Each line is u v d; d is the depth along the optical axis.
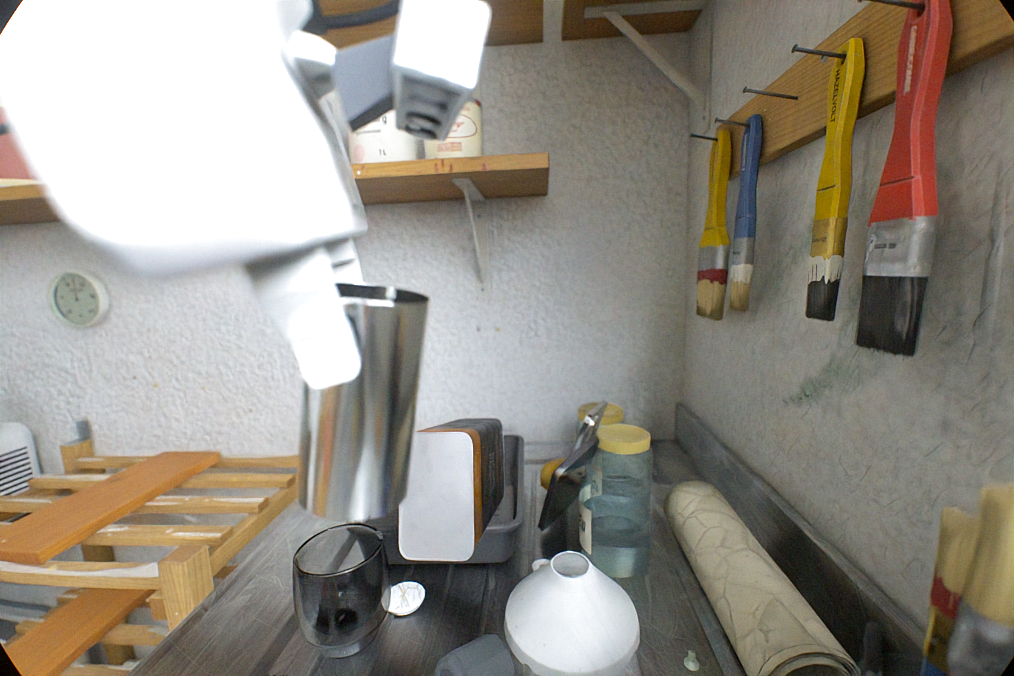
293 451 0.855
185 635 0.390
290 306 0.130
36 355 0.860
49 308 0.842
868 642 0.209
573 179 0.739
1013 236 0.226
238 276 0.806
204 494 0.884
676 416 0.778
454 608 0.419
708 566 0.393
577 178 0.738
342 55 0.149
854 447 0.350
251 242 0.082
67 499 0.651
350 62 0.150
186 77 0.071
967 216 0.251
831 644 0.293
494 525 0.459
